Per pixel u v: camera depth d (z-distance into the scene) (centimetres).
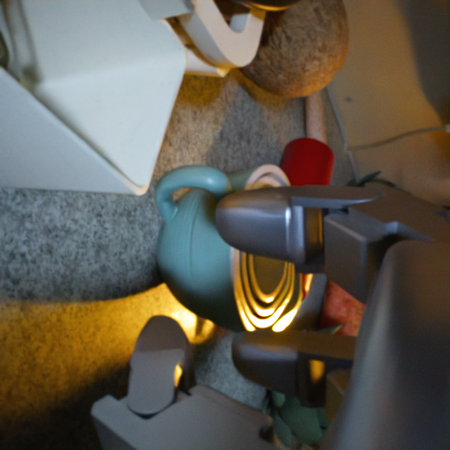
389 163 80.6
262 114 45.9
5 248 20.0
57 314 22.8
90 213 25.0
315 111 56.3
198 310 27.6
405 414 6.5
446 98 63.8
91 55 18.5
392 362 7.3
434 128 62.9
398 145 75.8
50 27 17.1
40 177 16.1
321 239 16.3
